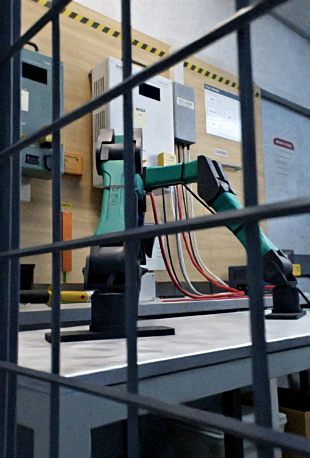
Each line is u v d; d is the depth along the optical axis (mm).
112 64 1573
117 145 913
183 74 2036
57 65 198
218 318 1079
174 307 1190
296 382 2479
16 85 247
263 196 2341
